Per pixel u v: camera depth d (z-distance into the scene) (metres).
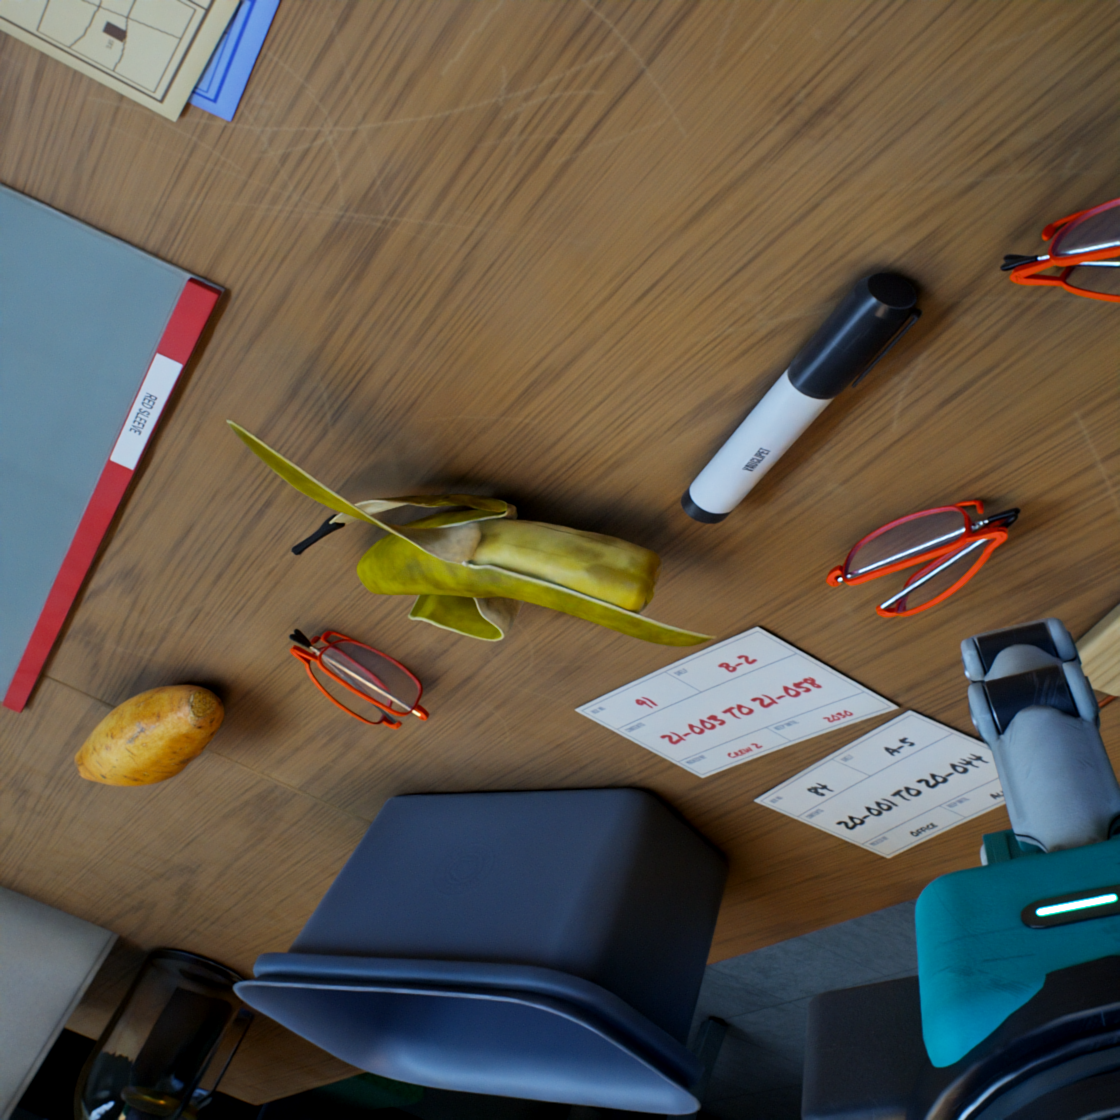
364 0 0.434
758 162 0.441
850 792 0.722
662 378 0.528
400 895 0.798
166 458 0.660
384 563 0.624
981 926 0.234
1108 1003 0.204
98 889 1.192
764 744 0.709
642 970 0.736
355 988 0.735
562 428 0.566
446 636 0.714
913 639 0.610
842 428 0.523
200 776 0.940
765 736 0.703
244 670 0.804
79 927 1.271
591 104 0.442
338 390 0.586
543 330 0.526
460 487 0.615
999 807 0.696
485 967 0.711
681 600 0.634
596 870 0.742
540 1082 0.799
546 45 0.429
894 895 0.799
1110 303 0.446
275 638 0.765
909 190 0.434
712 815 0.784
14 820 1.116
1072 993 0.209
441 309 0.532
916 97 0.408
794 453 0.540
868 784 0.712
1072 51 0.384
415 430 0.593
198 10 0.451
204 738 0.815
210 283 0.555
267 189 0.508
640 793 0.773
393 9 0.434
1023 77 0.394
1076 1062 0.201
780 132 0.431
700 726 0.712
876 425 0.516
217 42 0.461
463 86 0.450
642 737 0.735
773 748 0.710
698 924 0.780
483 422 0.577
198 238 0.538
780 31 0.404
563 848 0.767
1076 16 0.375
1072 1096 0.194
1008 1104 0.203
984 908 0.238
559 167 0.465
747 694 0.678
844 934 2.715
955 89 0.403
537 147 0.461
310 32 0.449
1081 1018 0.205
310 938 0.803
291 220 0.517
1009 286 0.452
